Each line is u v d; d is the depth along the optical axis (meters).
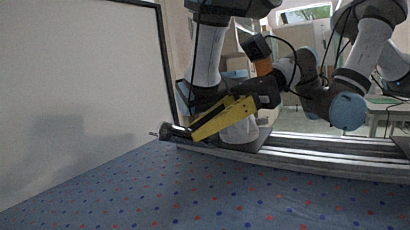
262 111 2.026
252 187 0.318
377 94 0.941
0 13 0.211
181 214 0.272
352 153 0.325
